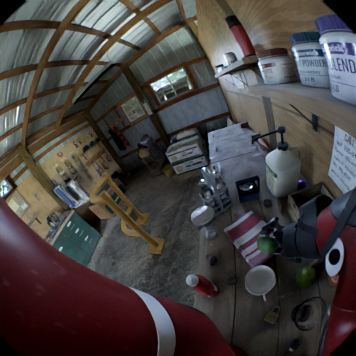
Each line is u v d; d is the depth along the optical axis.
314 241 0.112
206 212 0.477
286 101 0.205
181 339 0.067
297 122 0.443
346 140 0.166
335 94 0.074
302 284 0.203
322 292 0.151
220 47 0.957
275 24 0.171
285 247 0.187
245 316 0.254
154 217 2.236
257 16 0.208
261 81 0.619
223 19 0.465
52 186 2.044
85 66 1.485
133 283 1.388
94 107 3.166
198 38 1.607
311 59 0.101
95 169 3.315
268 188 0.604
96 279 0.061
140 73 2.489
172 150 2.841
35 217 1.510
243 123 1.492
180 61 2.225
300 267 0.273
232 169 1.041
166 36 1.811
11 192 1.237
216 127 3.099
